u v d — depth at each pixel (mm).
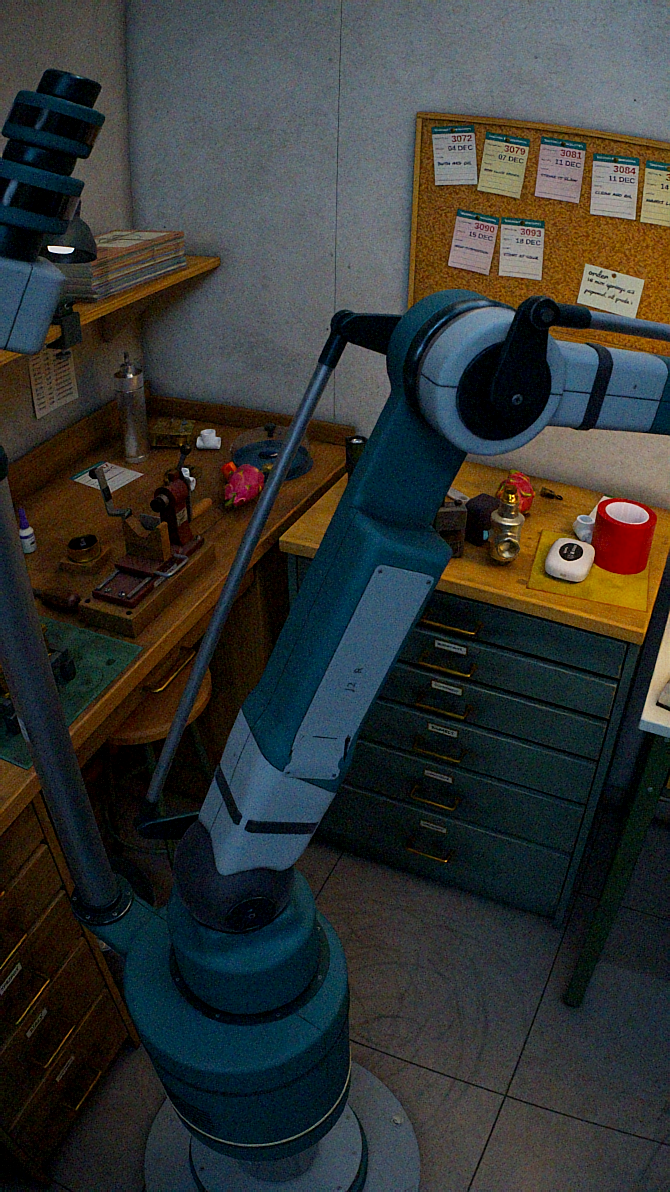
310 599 786
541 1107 1739
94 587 1533
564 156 1409
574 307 601
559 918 2062
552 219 1501
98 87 542
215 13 1416
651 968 2009
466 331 621
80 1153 1588
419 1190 1589
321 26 1383
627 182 1398
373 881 2185
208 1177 1438
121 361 1989
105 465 1906
